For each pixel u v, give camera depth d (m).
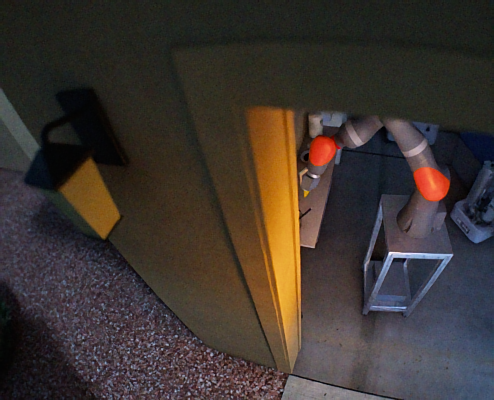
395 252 1.483
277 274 0.836
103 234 0.632
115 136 0.594
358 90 0.348
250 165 0.523
